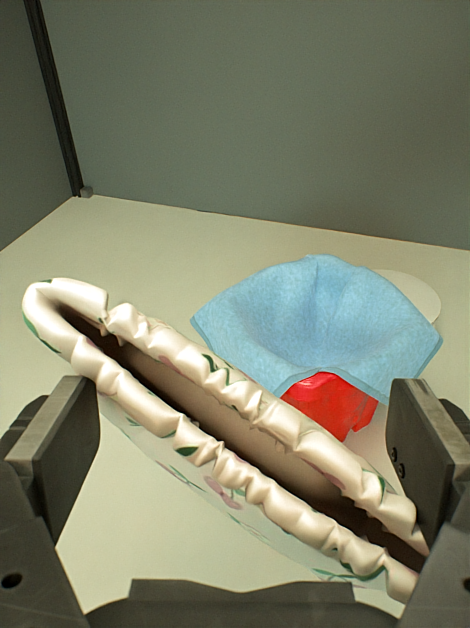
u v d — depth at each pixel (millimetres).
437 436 104
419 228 877
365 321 536
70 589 63
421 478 109
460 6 672
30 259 894
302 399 443
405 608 60
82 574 473
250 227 955
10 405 635
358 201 886
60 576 65
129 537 499
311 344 574
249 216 980
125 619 66
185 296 797
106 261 881
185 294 801
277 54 785
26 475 98
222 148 913
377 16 710
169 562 479
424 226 872
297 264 572
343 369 444
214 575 469
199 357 118
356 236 919
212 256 883
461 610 60
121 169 1016
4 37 832
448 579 64
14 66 863
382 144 813
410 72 738
